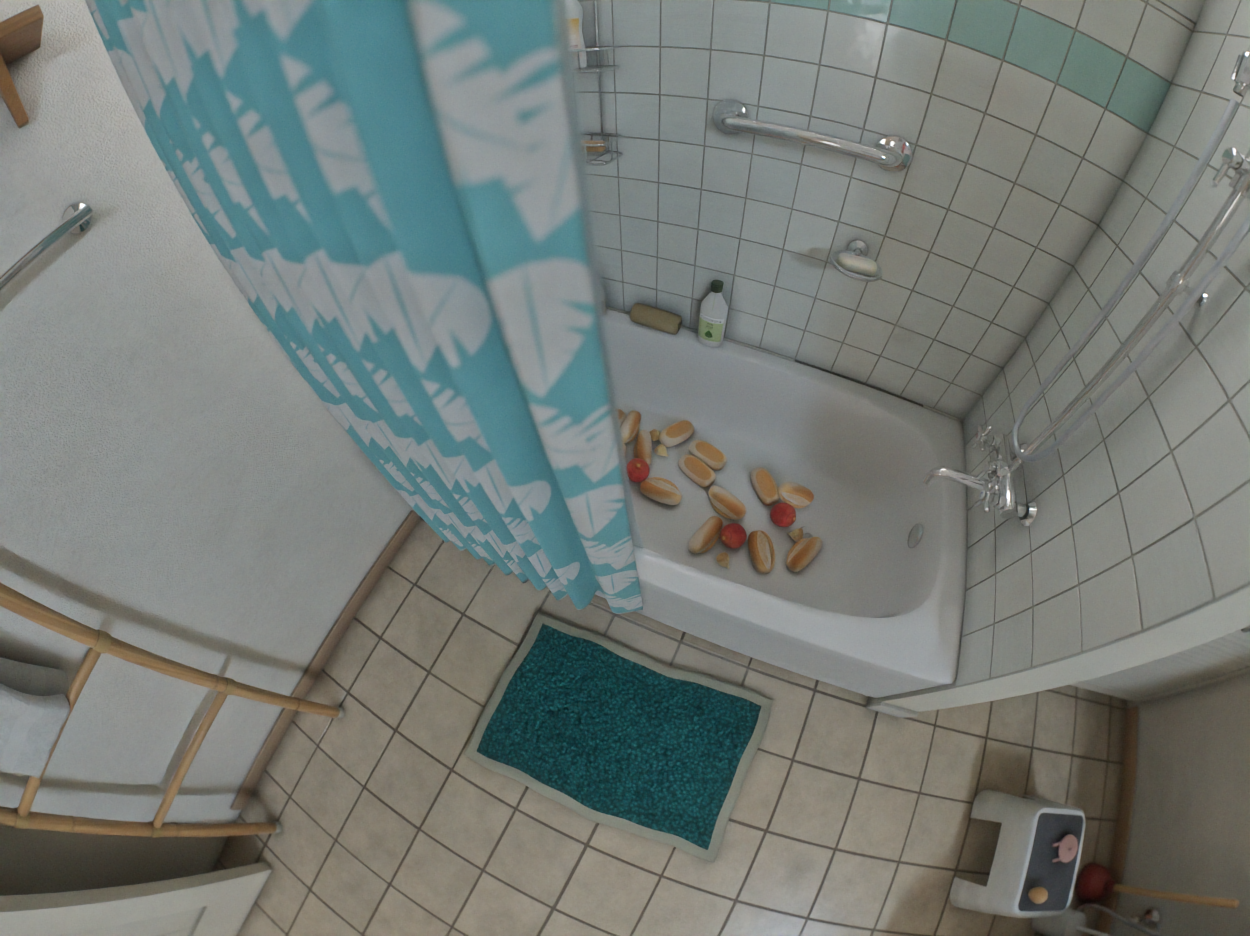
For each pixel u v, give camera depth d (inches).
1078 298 22.64
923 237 29.26
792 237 35.01
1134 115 12.83
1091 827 25.12
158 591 21.03
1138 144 13.98
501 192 8.43
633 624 45.55
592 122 32.89
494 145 7.51
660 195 36.90
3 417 8.78
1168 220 11.13
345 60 5.61
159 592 21.12
